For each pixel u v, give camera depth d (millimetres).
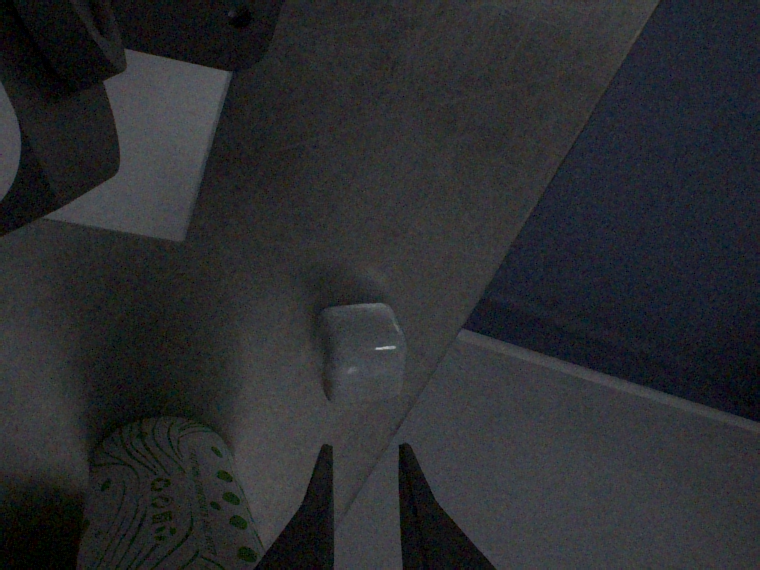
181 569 284
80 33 131
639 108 1370
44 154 116
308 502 249
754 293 1612
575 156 1387
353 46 298
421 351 367
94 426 349
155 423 349
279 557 229
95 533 309
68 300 320
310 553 230
